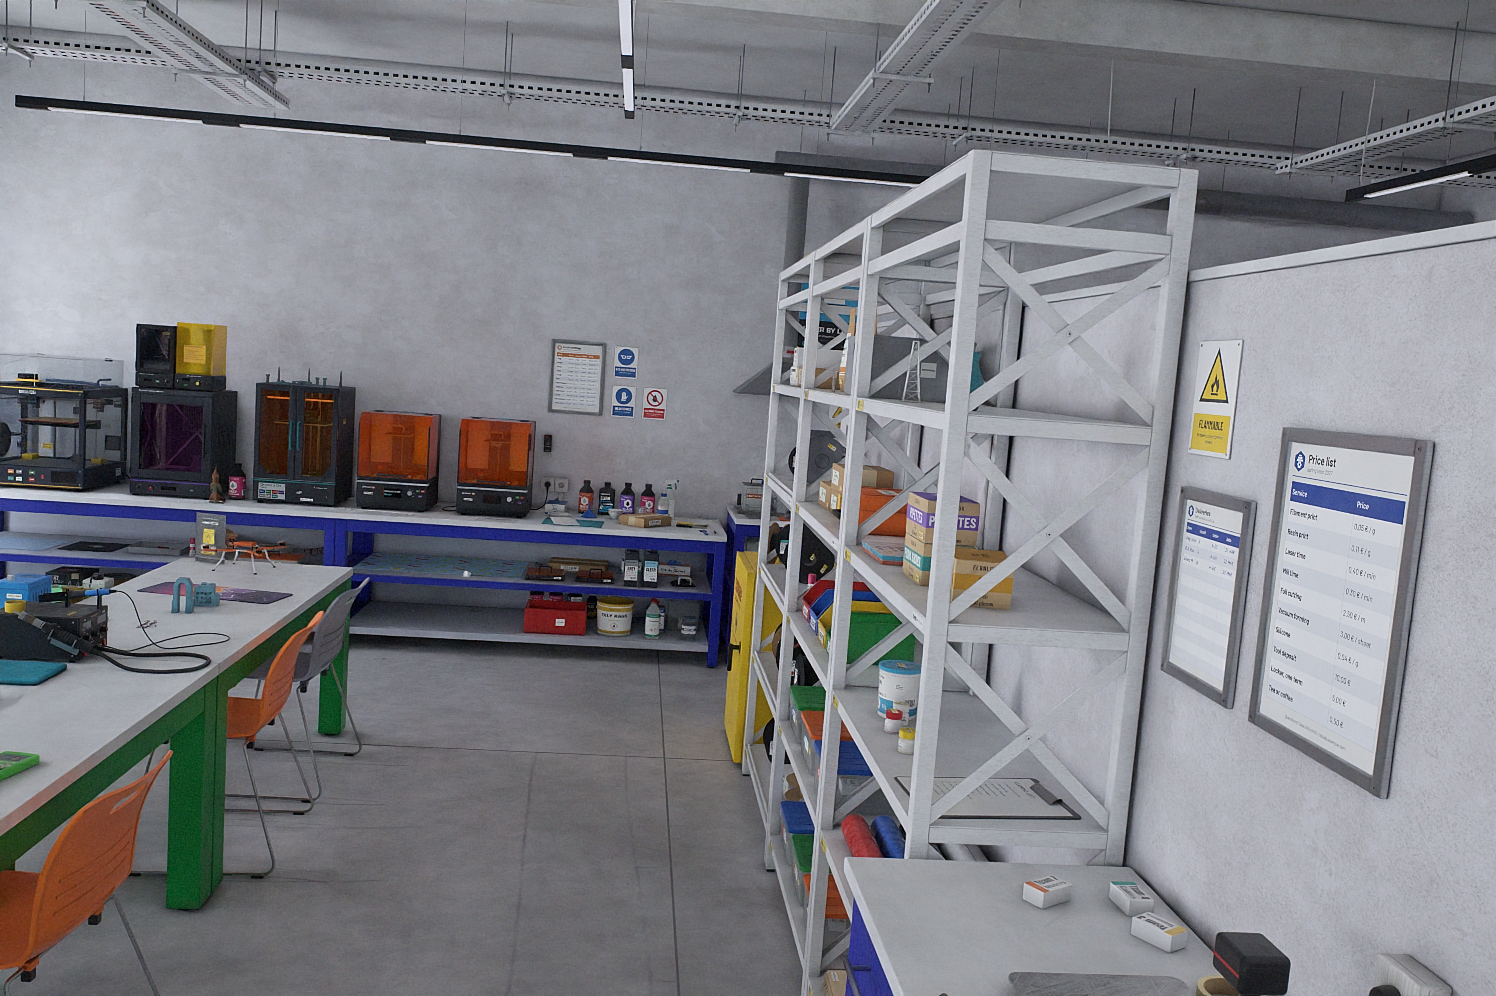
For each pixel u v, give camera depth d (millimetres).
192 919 3645
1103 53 5289
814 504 4108
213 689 3686
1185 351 2204
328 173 7408
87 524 7482
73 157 7277
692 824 4693
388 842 4313
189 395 6906
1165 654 2180
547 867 4201
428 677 6502
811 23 5162
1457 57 5306
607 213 7572
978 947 1898
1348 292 1706
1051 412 2896
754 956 3673
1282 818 1787
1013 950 1897
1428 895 1459
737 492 7833
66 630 3576
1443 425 1487
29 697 3241
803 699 4044
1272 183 7900
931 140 7688
